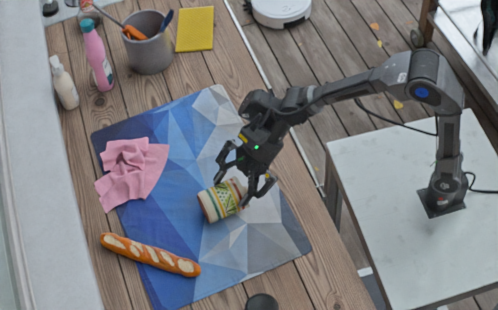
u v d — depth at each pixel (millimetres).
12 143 1469
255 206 1468
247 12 3119
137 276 1374
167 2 1850
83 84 1676
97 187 1491
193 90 1659
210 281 1368
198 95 1646
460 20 2773
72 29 1798
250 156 1363
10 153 1450
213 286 1362
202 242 1418
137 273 1378
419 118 2759
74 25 1807
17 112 1529
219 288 1359
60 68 1532
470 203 1449
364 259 2399
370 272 2207
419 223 1421
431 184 1336
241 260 1395
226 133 1580
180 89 1661
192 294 1351
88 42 1519
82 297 1279
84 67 1711
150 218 1450
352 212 1452
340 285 1367
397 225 1418
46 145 1488
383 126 2735
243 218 1451
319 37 3021
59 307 1253
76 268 1316
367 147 1531
